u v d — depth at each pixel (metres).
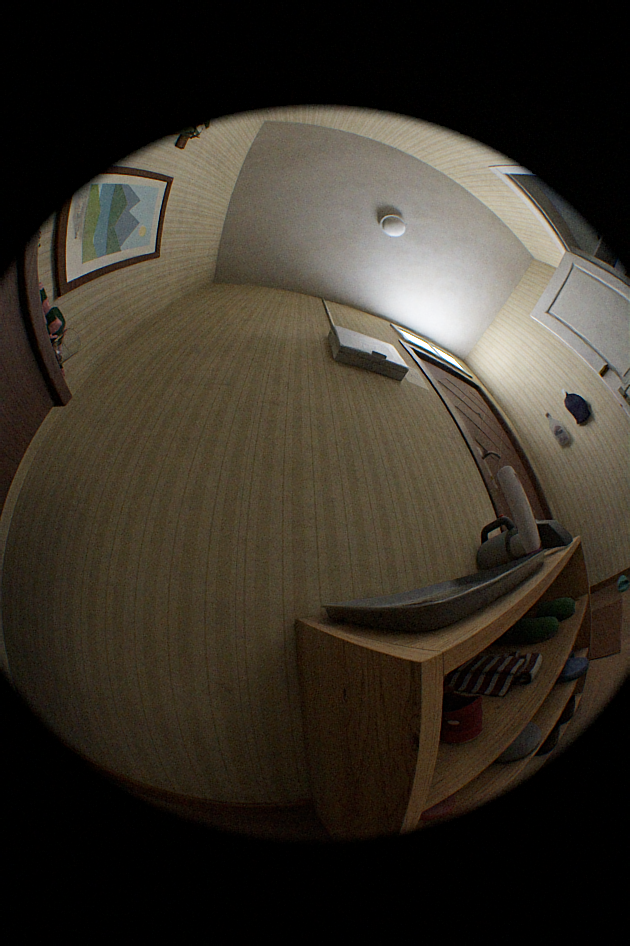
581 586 0.201
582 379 0.638
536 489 0.999
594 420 0.598
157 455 0.385
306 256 1.136
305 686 0.214
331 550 0.399
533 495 0.942
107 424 0.371
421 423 0.748
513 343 1.261
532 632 0.189
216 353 0.627
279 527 0.394
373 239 0.974
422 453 0.648
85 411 0.359
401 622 0.137
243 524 0.375
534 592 0.111
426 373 1.073
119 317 0.450
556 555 0.205
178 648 0.223
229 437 0.464
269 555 0.360
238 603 0.300
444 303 1.416
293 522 0.407
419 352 1.342
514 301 1.066
